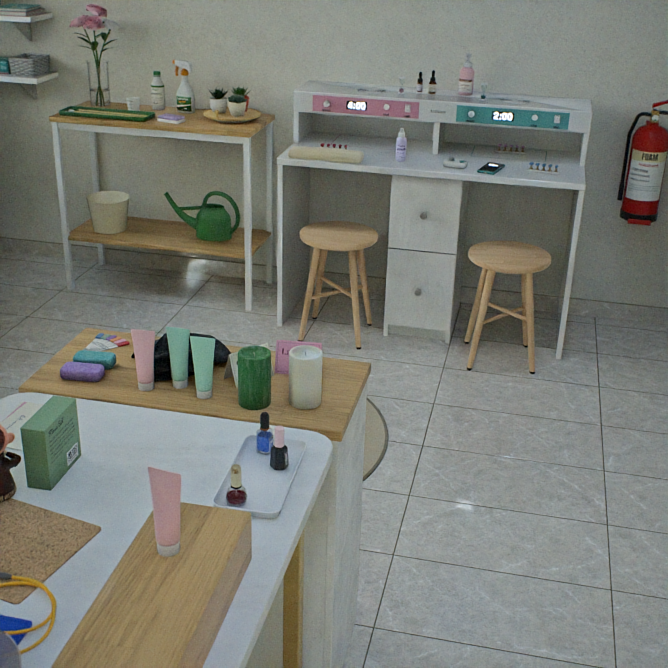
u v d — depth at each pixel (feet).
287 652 6.583
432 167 12.276
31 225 15.666
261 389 6.378
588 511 9.662
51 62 14.445
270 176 14.283
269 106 13.979
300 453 5.872
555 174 12.094
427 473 10.214
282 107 13.943
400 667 7.644
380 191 13.994
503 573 8.741
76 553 4.956
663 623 8.194
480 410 11.496
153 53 14.040
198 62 13.946
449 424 11.172
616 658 7.801
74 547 4.988
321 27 13.358
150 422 6.186
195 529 4.683
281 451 5.644
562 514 9.603
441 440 10.840
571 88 12.957
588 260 13.864
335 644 7.148
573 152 13.207
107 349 7.207
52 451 5.418
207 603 4.212
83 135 14.814
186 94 13.737
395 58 13.307
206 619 4.219
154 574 4.369
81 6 13.991
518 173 12.126
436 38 13.079
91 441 5.955
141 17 13.862
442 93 13.030
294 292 14.048
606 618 8.231
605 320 14.056
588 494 9.938
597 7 12.480
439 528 9.334
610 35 12.582
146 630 4.039
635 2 12.357
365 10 13.135
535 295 14.228
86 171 15.052
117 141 14.730
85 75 14.410
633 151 12.689
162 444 5.946
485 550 9.040
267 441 5.805
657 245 13.558
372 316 13.955
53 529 5.122
